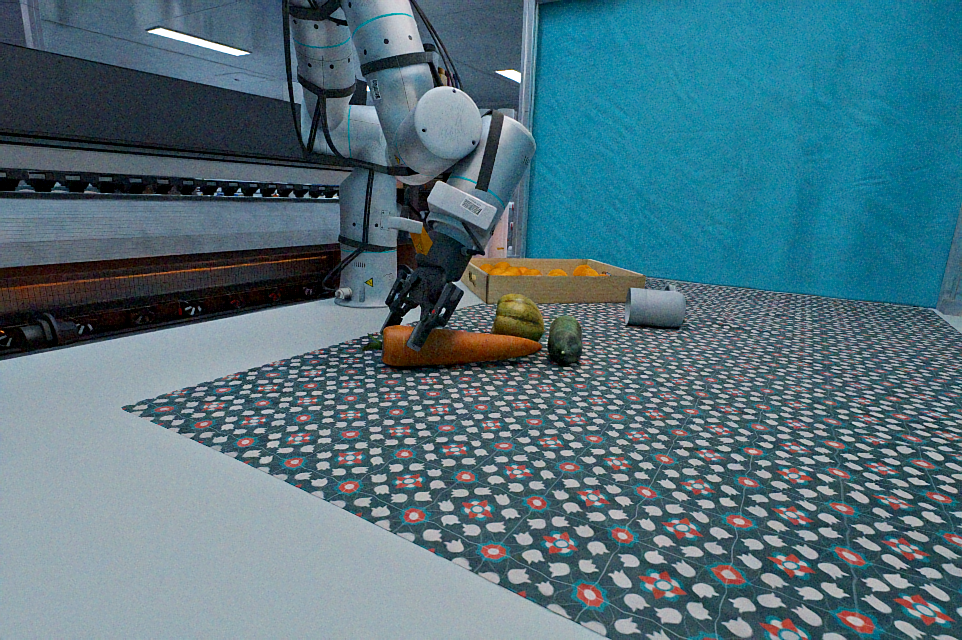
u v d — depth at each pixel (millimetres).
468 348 752
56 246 1459
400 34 788
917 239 1389
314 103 1010
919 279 1401
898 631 313
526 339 786
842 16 1379
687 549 381
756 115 1520
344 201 1108
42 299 1997
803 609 328
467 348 752
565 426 579
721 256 1629
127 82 1552
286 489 439
